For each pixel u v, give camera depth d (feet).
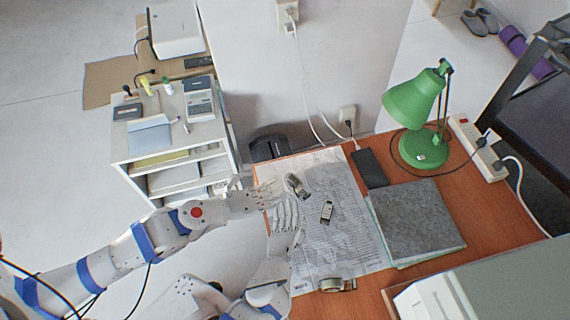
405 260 3.064
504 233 3.210
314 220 3.305
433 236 3.165
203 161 5.354
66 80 7.771
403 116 2.773
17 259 5.601
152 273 5.442
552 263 2.166
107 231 5.830
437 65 7.852
